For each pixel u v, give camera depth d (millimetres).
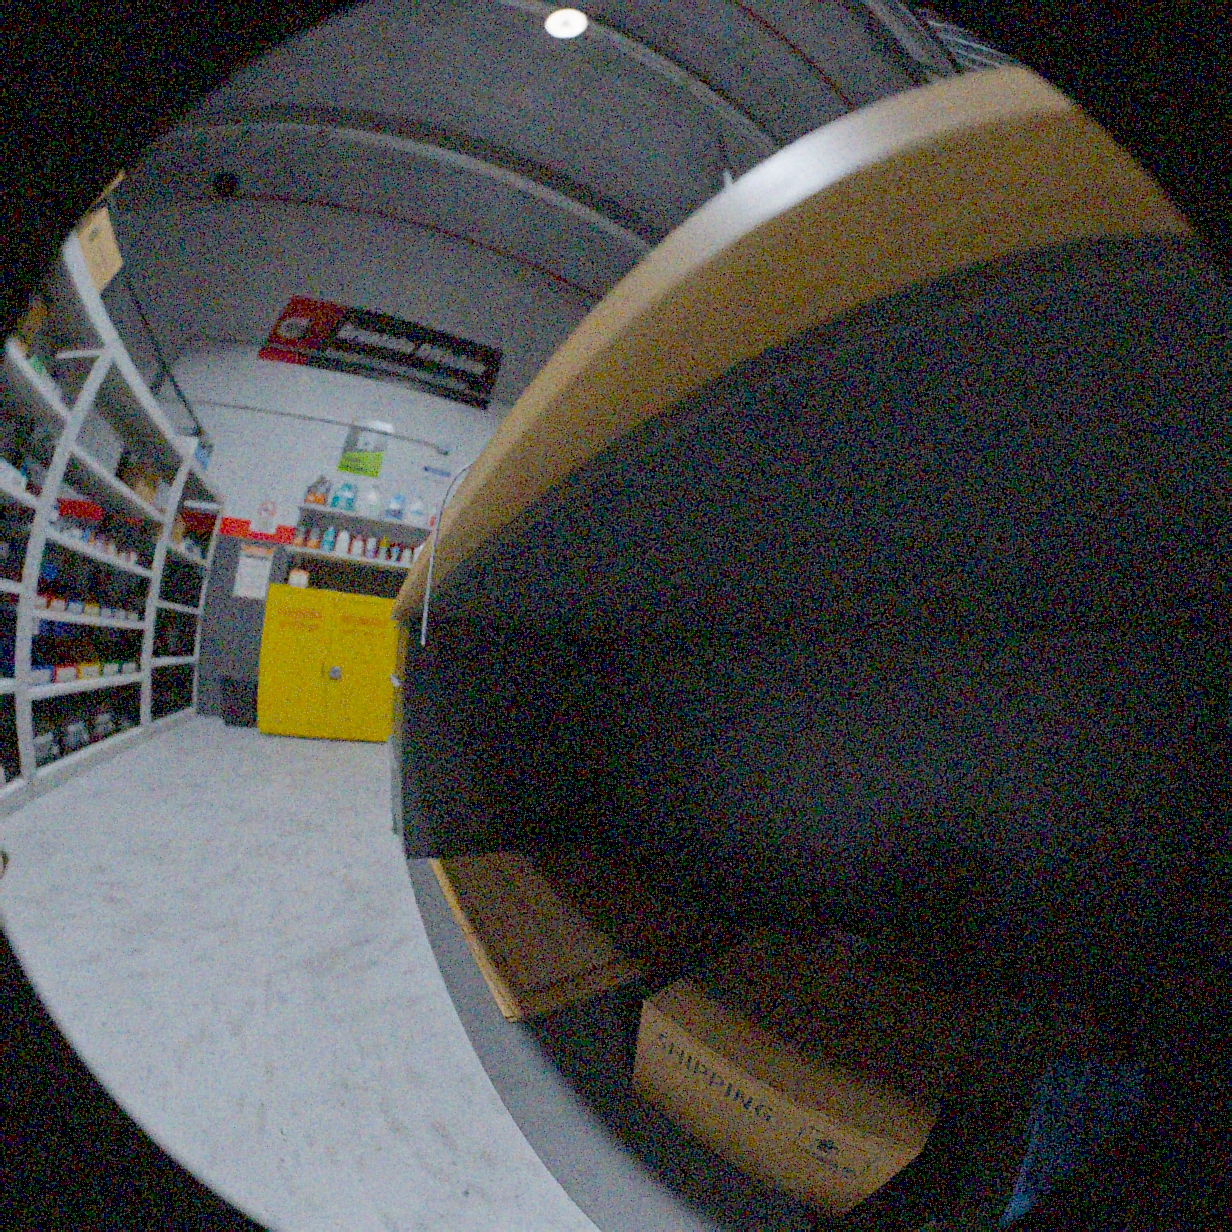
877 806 610
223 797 1044
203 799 948
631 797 1185
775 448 144
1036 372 61
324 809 1309
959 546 203
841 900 619
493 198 2549
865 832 617
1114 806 267
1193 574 97
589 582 435
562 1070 345
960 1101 161
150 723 1198
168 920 343
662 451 158
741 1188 138
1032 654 426
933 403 94
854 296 77
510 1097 278
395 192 2103
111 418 626
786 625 641
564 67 928
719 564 324
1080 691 352
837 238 59
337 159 1303
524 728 1146
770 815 793
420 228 2756
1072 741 352
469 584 486
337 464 2706
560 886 857
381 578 3018
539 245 3372
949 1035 197
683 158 2093
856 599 394
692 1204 122
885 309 73
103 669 774
